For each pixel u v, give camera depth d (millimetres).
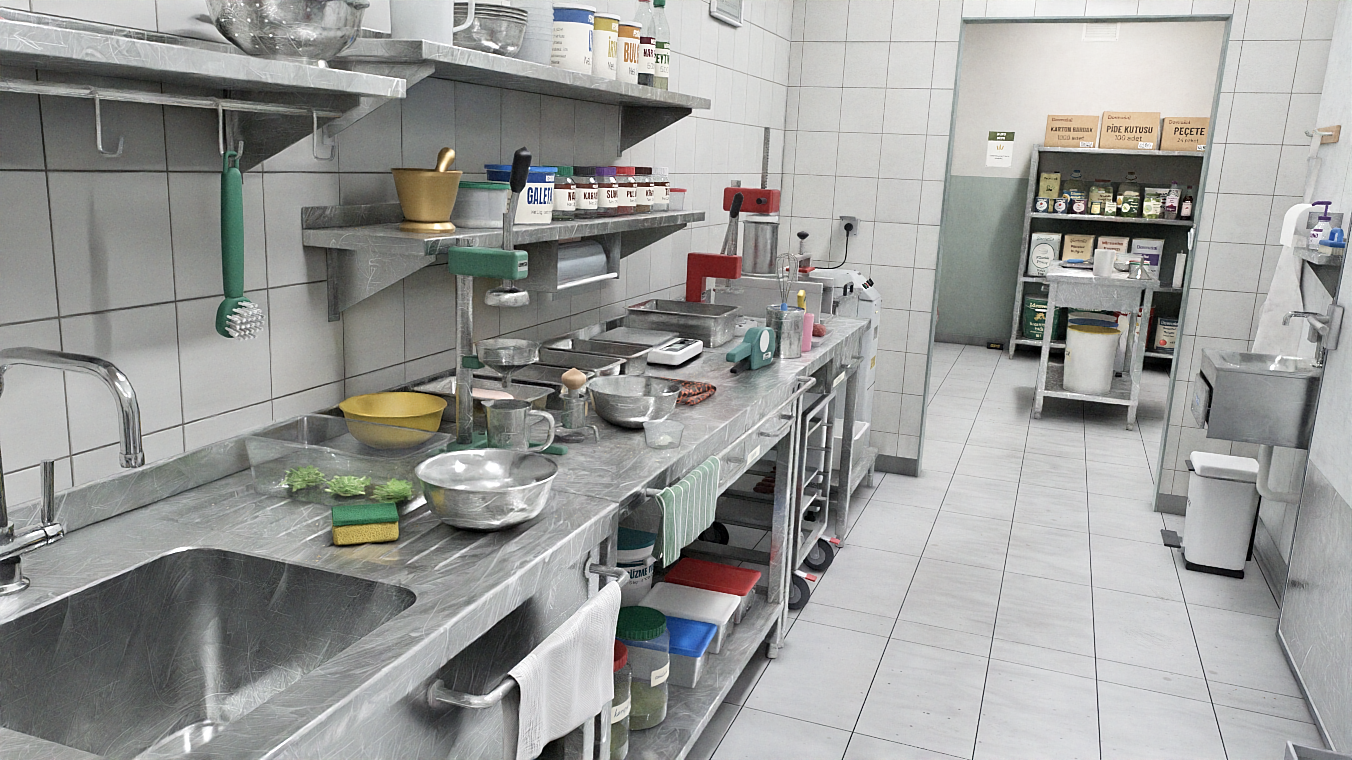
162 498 1627
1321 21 4104
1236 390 3399
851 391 3891
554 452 1947
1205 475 3874
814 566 3780
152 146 1565
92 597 1323
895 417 4974
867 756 2623
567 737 1765
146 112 1549
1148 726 2836
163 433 1645
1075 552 4098
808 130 4869
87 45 1136
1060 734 2772
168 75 1347
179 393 1665
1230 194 4316
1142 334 5973
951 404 6554
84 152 1462
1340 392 3013
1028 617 3482
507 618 1443
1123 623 3473
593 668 1529
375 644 1190
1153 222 7681
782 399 2815
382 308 2135
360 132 2008
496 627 1416
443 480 1644
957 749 2675
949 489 4821
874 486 4813
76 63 1199
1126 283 5940
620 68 2627
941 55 4606
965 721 2811
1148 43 7934
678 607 2768
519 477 1680
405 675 1167
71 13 1422
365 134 2022
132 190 1541
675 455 1983
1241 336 4397
